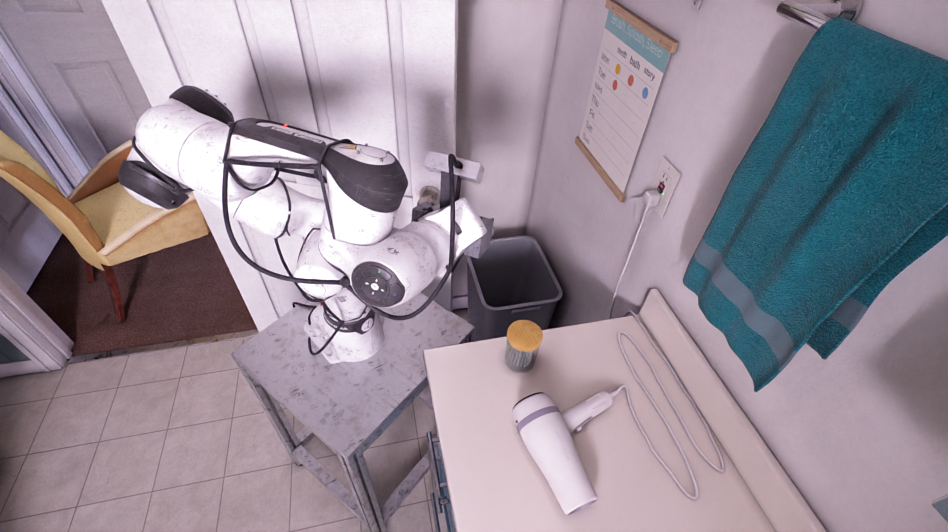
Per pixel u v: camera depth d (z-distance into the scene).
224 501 1.553
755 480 0.805
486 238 0.741
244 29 1.032
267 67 1.079
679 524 0.780
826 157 0.531
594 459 0.853
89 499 1.540
